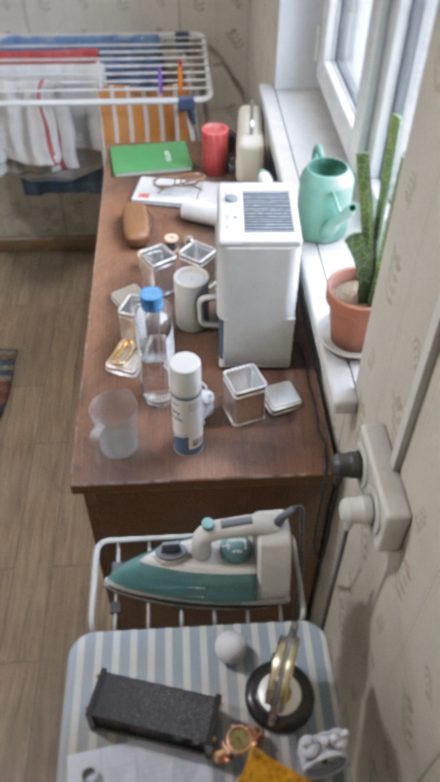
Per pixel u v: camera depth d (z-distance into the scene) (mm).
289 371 1314
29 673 1773
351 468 891
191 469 1151
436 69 683
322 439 1187
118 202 1729
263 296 1186
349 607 1171
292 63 1775
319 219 1285
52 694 1737
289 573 951
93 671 919
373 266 1027
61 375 2521
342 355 1092
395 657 908
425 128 719
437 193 692
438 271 697
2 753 1644
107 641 947
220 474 1144
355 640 1137
